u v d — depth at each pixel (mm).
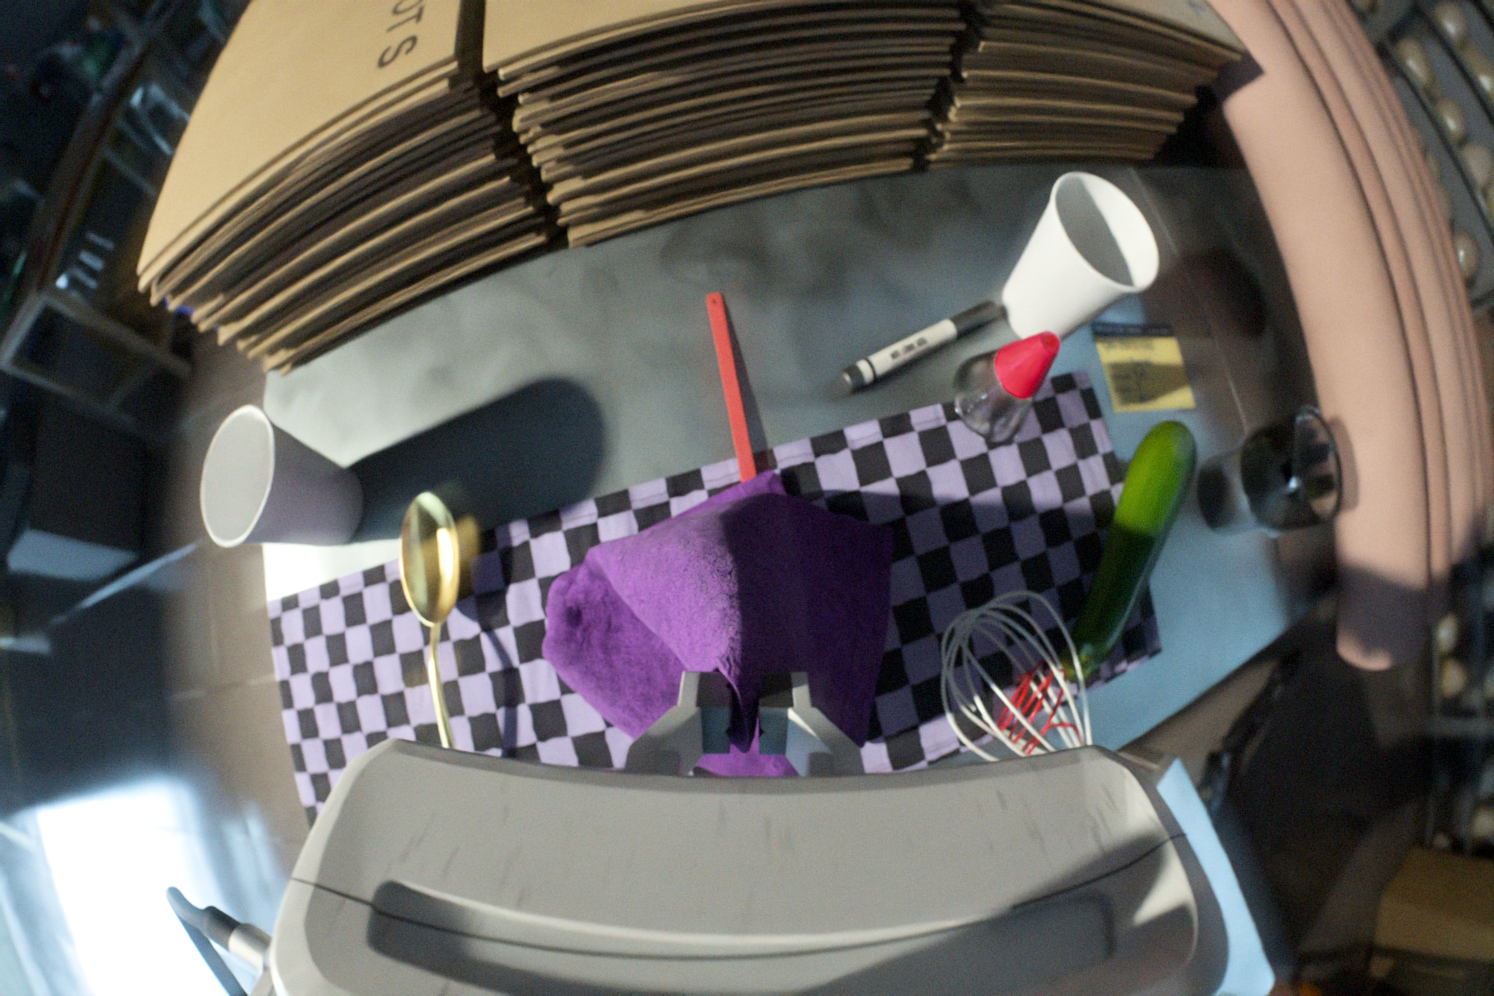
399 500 354
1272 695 940
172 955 843
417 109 220
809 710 141
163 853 929
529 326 375
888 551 331
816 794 105
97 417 1224
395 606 340
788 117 324
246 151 204
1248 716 948
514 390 367
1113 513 343
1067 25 249
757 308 374
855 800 103
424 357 374
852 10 237
